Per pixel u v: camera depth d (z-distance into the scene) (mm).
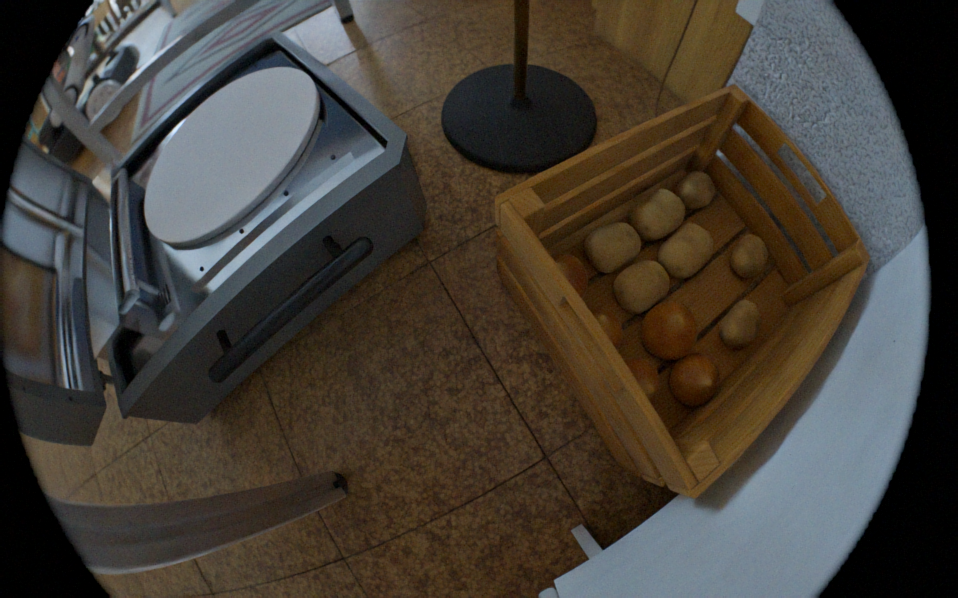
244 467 421
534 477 392
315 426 436
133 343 319
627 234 426
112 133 845
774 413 216
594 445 397
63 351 303
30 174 250
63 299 342
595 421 382
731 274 436
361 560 369
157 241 397
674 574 169
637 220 446
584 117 544
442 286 487
